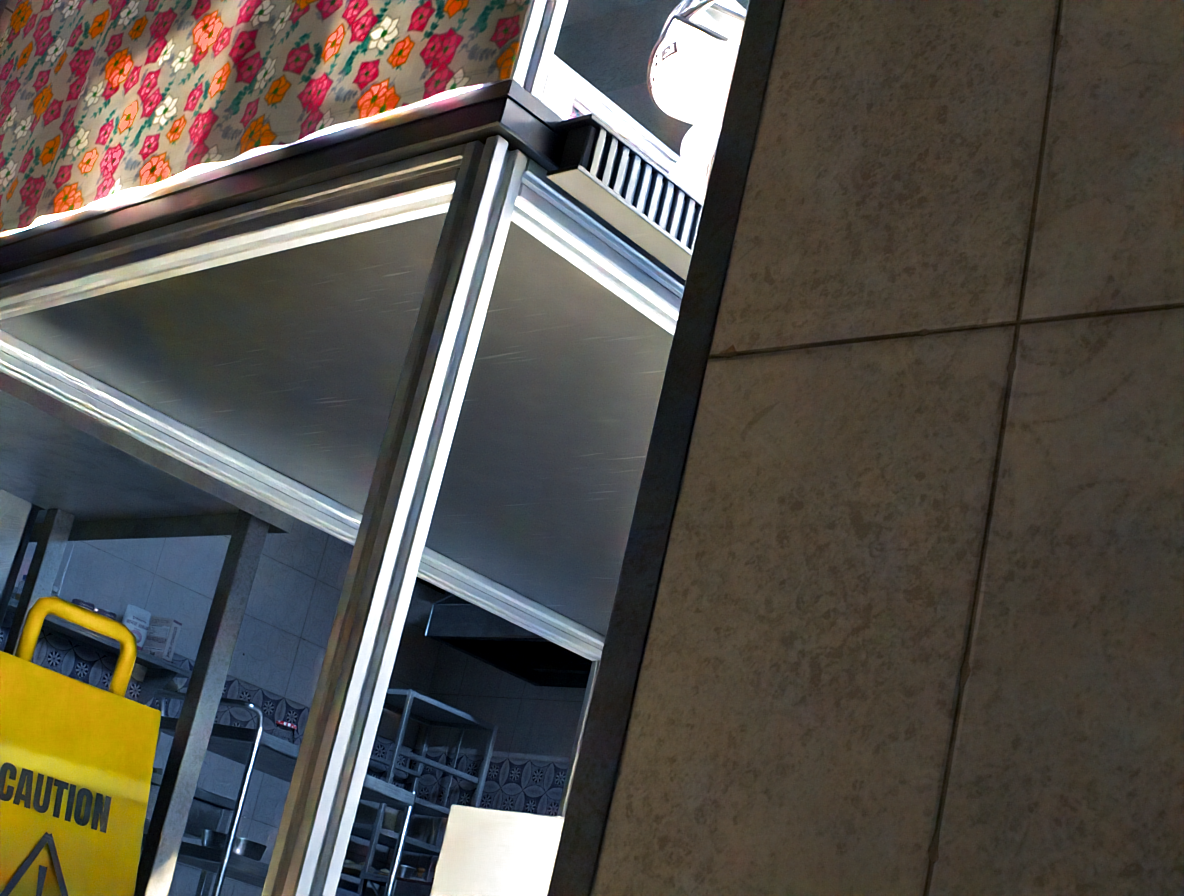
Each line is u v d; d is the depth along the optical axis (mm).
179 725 2471
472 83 1171
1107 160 840
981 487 816
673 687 890
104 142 1534
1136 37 857
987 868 738
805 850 801
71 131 1581
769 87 1018
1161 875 686
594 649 2423
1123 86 851
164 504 2742
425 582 9035
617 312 1390
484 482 1892
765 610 871
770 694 849
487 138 1161
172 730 5049
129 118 1510
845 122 967
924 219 902
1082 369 805
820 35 1008
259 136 1331
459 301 1121
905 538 833
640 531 945
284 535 8365
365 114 1249
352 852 8580
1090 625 751
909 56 955
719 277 981
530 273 1356
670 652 900
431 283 1138
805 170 972
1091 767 725
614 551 2032
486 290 1140
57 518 2935
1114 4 874
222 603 2516
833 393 897
